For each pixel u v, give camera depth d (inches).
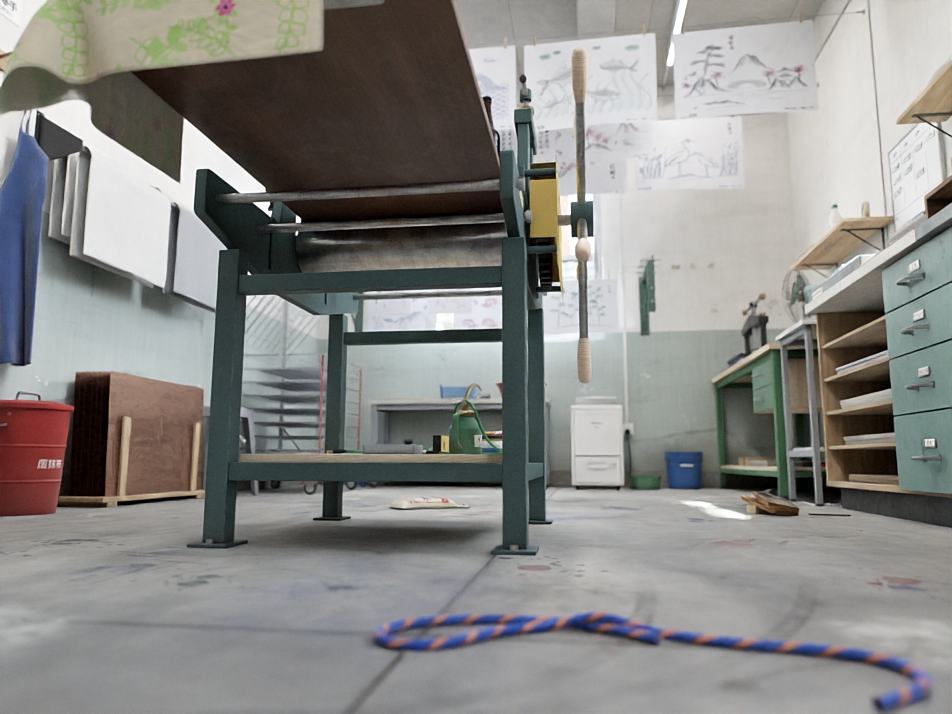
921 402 81.38
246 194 60.21
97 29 40.19
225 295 63.24
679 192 214.23
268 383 164.54
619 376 208.97
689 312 208.65
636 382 207.99
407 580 43.52
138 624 31.74
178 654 26.72
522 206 63.29
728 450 201.47
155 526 78.50
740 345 205.14
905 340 85.11
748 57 156.22
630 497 146.72
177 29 39.16
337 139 57.86
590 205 66.97
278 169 63.86
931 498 84.99
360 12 41.47
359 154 60.67
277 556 54.23
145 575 45.05
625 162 201.68
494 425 212.33
